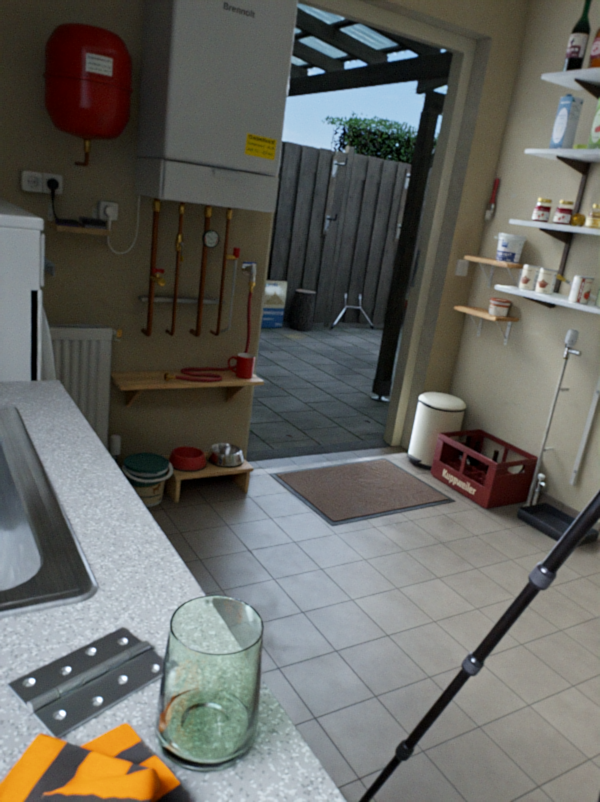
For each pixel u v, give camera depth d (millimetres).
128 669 501
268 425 3772
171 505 2680
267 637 1957
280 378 4788
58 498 750
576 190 2901
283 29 2183
